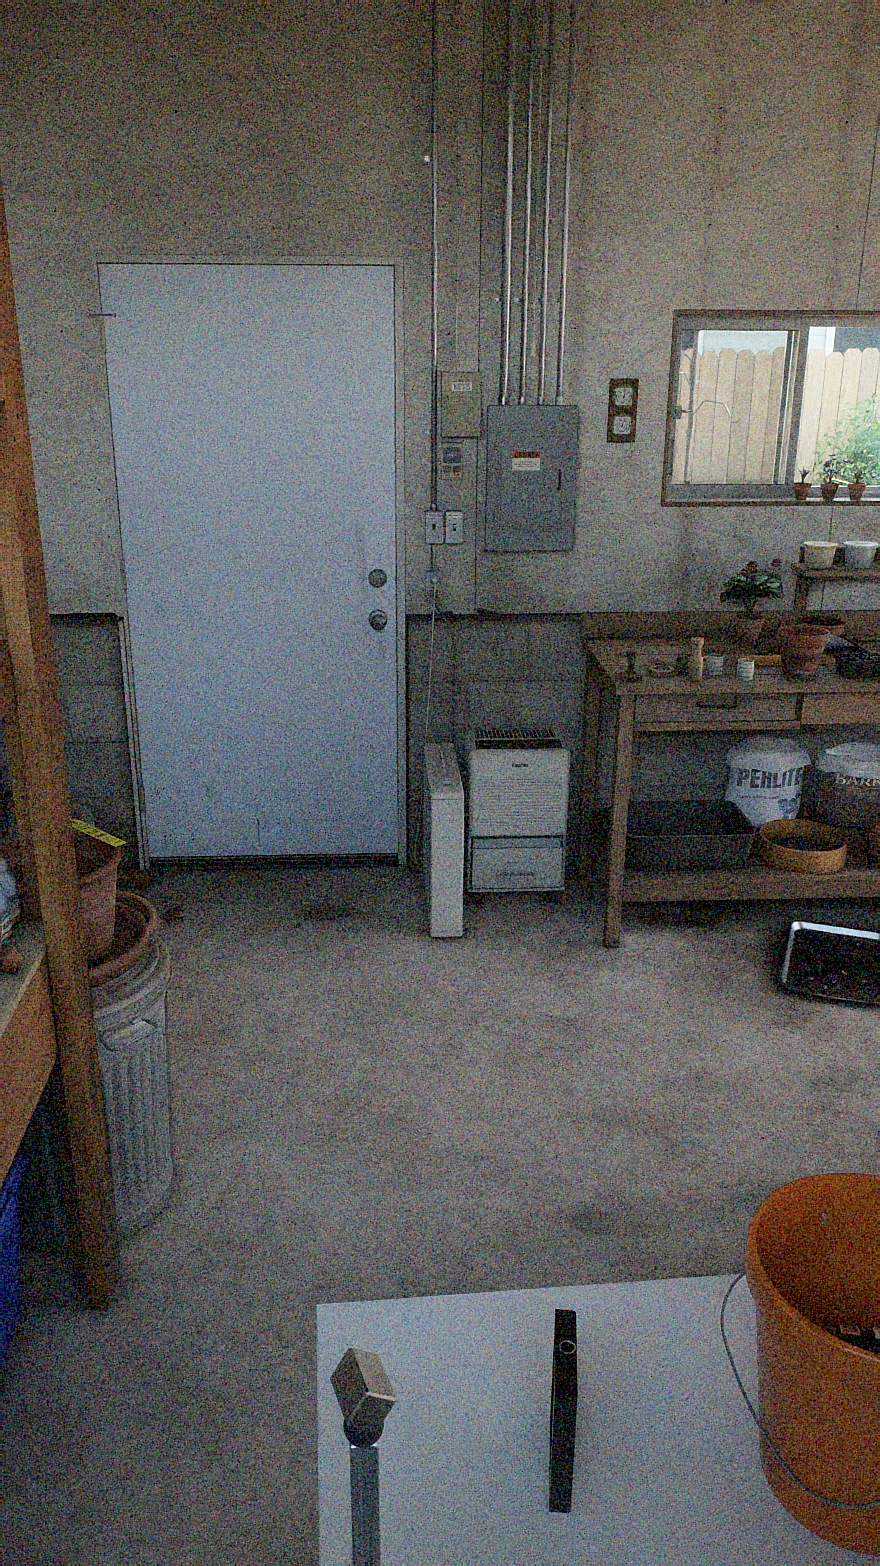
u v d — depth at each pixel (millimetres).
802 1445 1144
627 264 3807
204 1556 1934
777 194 3759
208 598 4091
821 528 4133
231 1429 2159
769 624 4109
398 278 3773
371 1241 2608
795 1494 1178
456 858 3807
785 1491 1192
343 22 3535
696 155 3709
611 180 3720
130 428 3886
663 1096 3111
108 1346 2335
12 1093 1932
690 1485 1233
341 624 4146
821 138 3711
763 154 3718
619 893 3797
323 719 4261
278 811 4374
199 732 4254
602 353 3896
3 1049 1889
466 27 3556
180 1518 1996
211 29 3523
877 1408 1069
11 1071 1929
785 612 4097
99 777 4201
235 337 3807
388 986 3632
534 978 3680
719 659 3627
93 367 3828
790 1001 3559
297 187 3680
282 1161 2860
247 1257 2561
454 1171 2828
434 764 3978
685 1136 2955
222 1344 2340
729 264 3823
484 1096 3108
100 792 4221
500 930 3977
